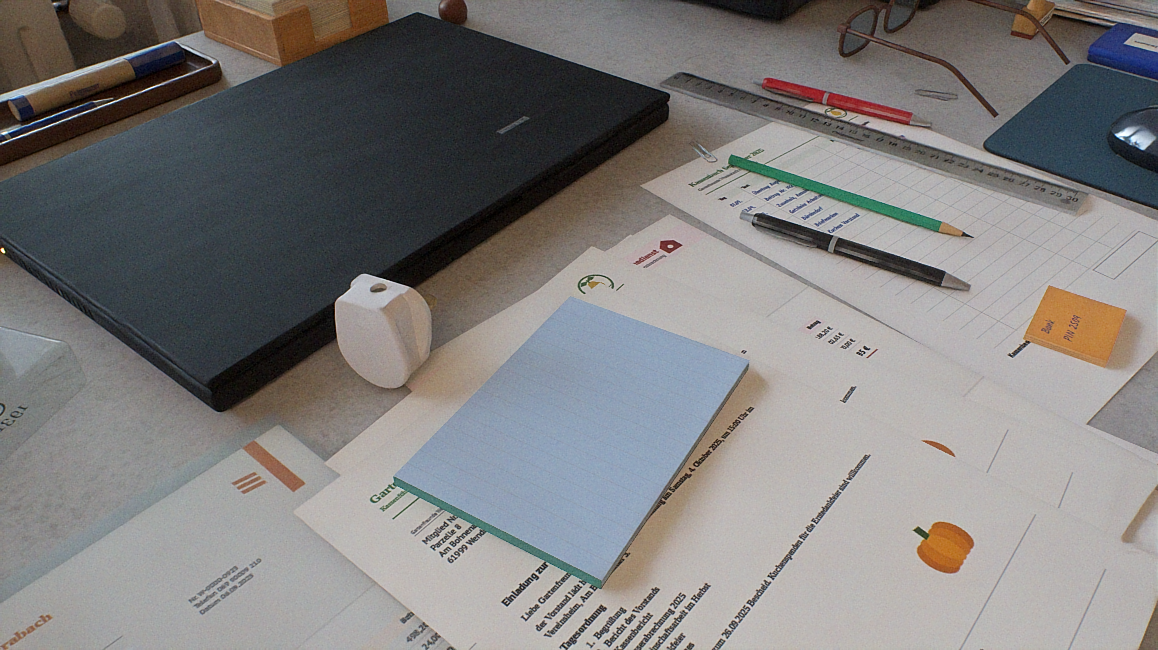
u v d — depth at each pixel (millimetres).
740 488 395
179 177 563
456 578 361
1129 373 453
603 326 471
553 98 643
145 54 713
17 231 518
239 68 744
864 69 733
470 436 412
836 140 639
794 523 380
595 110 628
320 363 465
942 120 664
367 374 446
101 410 440
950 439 417
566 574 362
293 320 454
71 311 499
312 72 680
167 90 690
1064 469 403
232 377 430
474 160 576
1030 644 336
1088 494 392
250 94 652
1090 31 789
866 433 419
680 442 408
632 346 459
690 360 450
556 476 393
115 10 1199
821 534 376
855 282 513
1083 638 338
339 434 426
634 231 555
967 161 610
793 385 445
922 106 681
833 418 427
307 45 756
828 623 344
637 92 649
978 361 461
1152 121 593
